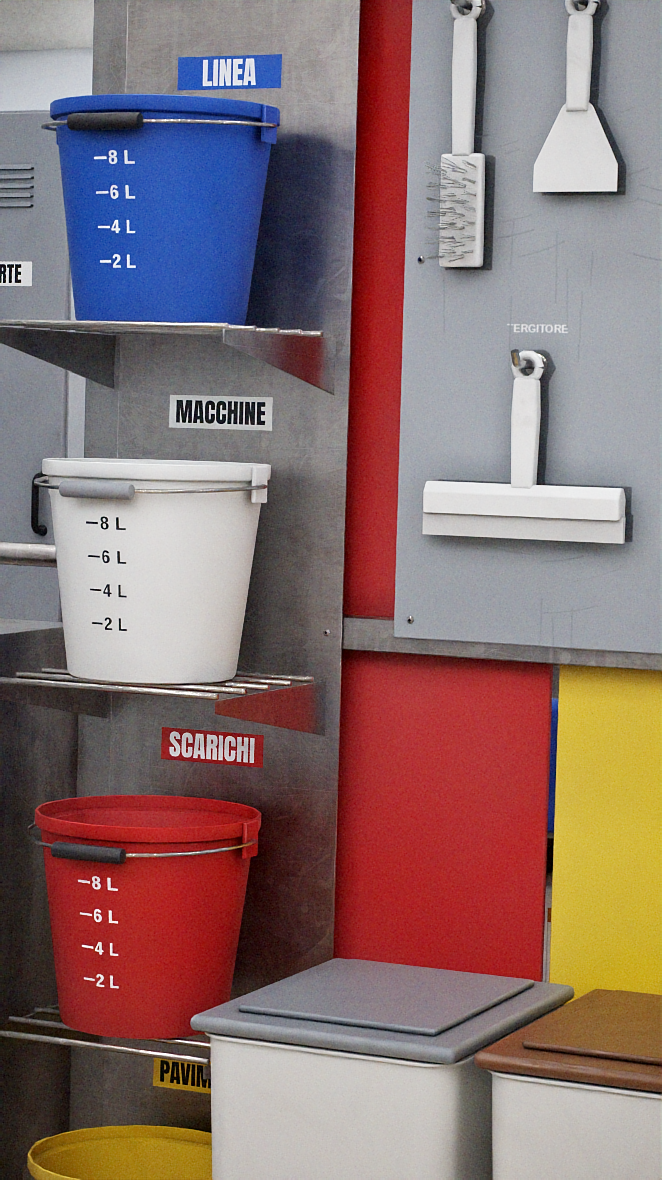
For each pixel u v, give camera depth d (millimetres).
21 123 5100
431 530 3233
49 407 5104
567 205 3180
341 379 3317
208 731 3413
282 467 3355
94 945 3183
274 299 3349
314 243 3323
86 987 3199
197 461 3366
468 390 3241
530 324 3206
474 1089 2924
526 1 3189
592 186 3134
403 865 3364
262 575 3373
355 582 3373
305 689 3291
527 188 3199
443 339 3251
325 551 3337
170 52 3391
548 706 3277
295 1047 2919
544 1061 2803
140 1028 3187
